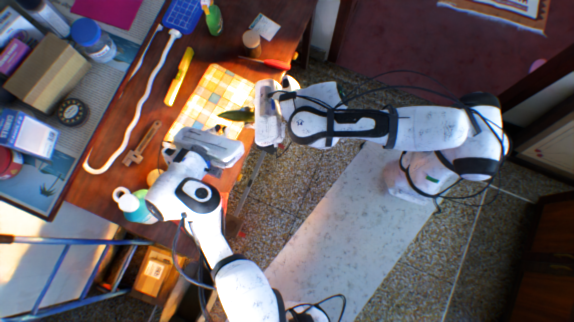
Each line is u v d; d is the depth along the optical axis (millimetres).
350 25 2428
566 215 1858
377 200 1630
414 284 2124
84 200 1440
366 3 2457
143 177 1456
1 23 900
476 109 959
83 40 921
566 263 1724
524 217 2191
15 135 835
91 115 990
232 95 1515
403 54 2388
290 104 1121
